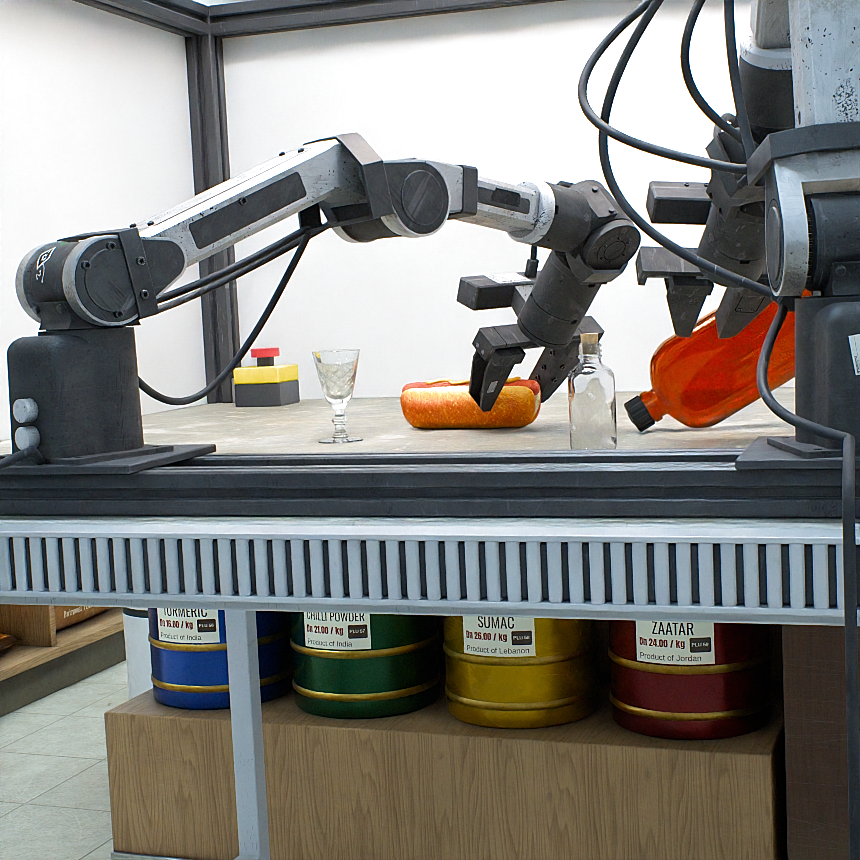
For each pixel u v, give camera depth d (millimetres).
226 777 2379
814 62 860
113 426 1019
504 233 1989
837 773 2046
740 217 1136
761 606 816
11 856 2795
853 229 842
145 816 2442
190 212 1064
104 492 993
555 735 2204
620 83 1919
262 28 2028
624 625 2191
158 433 1641
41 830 2929
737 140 1052
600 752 2152
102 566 944
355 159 1137
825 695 2040
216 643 2420
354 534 885
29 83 1701
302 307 2094
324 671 2344
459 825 2244
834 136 853
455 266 2016
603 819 2161
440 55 1992
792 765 2067
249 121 2090
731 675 2143
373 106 2030
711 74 1881
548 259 1394
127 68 1914
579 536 841
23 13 1692
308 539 896
